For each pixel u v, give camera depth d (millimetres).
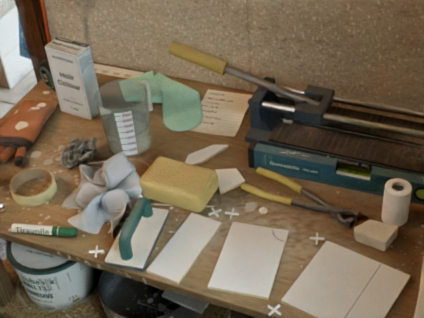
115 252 1250
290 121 1449
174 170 1351
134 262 1229
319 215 1294
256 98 1430
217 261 1224
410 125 1427
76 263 1499
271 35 1497
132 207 1314
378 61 1430
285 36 1484
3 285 1564
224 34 1546
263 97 1434
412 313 1119
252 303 1159
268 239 1252
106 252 1269
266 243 1245
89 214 1316
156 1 1567
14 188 1405
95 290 1595
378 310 1120
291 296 1155
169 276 1207
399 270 1185
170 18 1580
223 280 1191
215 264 1228
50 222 1338
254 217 1304
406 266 1190
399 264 1194
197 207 1307
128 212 1304
